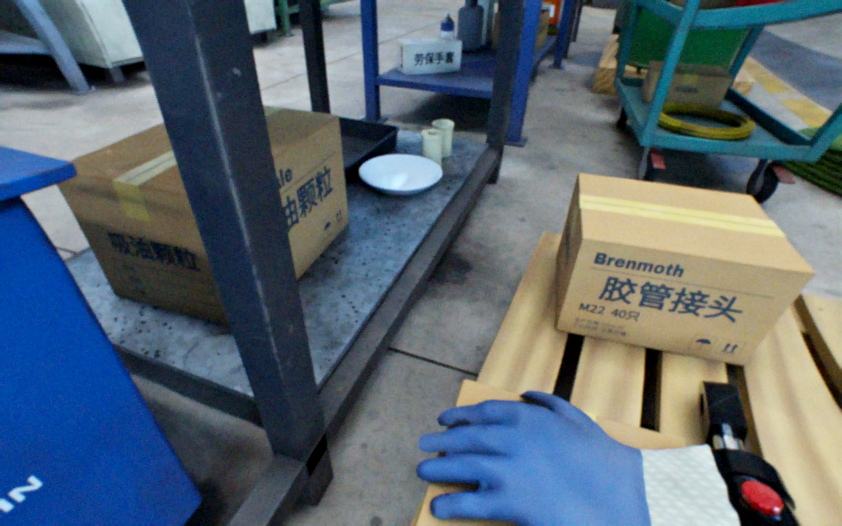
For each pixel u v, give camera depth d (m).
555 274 0.821
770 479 0.446
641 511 0.307
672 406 0.588
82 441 0.335
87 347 0.320
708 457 0.335
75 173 0.265
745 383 0.624
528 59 1.549
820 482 0.517
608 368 0.641
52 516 0.335
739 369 0.656
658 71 1.611
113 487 0.373
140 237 0.639
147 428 0.392
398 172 1.164
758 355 0.665
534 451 0.324
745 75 2.188
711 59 2.153
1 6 2.347
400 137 1.400
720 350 0.639
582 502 0.305
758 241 0.594
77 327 0.309
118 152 0.664
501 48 1.206
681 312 0.620
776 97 2.363
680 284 0.595
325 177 0.820
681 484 0.317
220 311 0.683
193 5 0.246
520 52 1.545
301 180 0.742
